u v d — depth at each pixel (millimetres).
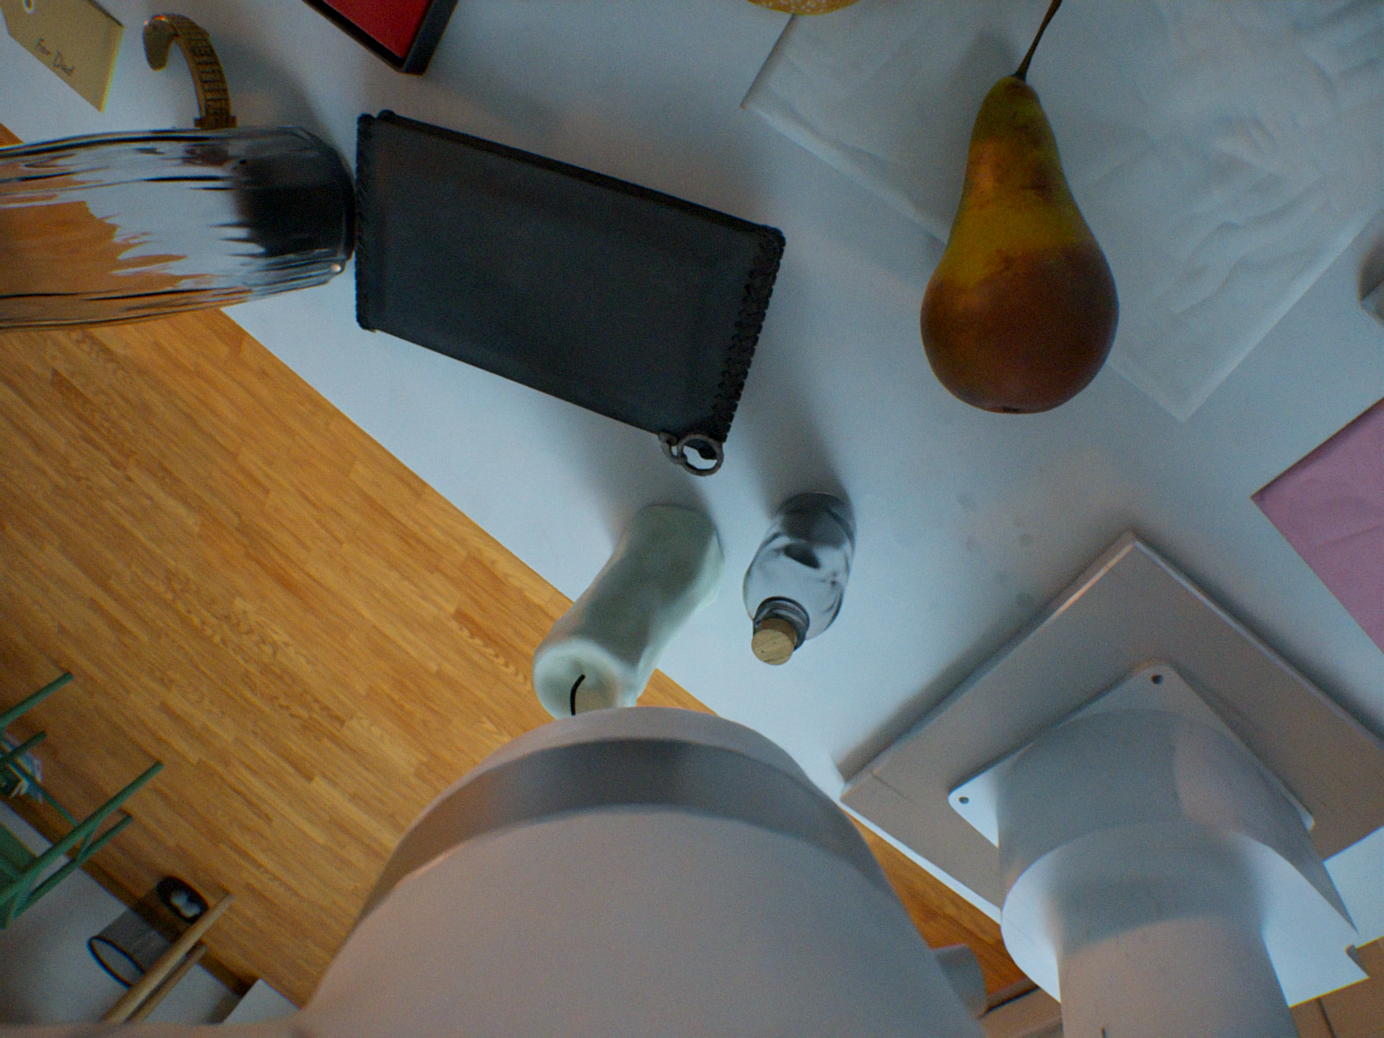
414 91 327
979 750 368
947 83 270
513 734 1555
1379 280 253
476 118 325
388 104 332
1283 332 270
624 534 370
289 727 1787
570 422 374
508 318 328
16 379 1587
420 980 56
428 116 330
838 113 285
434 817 92
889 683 383
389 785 1759
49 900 2381
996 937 1428
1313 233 253
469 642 1484
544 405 374
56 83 377
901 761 383
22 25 366
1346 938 268
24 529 1811
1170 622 315
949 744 371
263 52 338
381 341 385
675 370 317
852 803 404
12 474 1734
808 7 258
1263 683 313
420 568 1442
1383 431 272
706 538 358
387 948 64
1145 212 268
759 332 318
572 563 407
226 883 2261
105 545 1726
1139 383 293
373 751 1722
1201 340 280
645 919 59
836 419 336
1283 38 233
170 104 363
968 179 259
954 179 283
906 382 321
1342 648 310
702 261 289
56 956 2289
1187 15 239
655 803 80
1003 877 320
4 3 364
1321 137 241
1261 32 234
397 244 325
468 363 356
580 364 330
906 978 60
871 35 270
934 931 1465
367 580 1498
